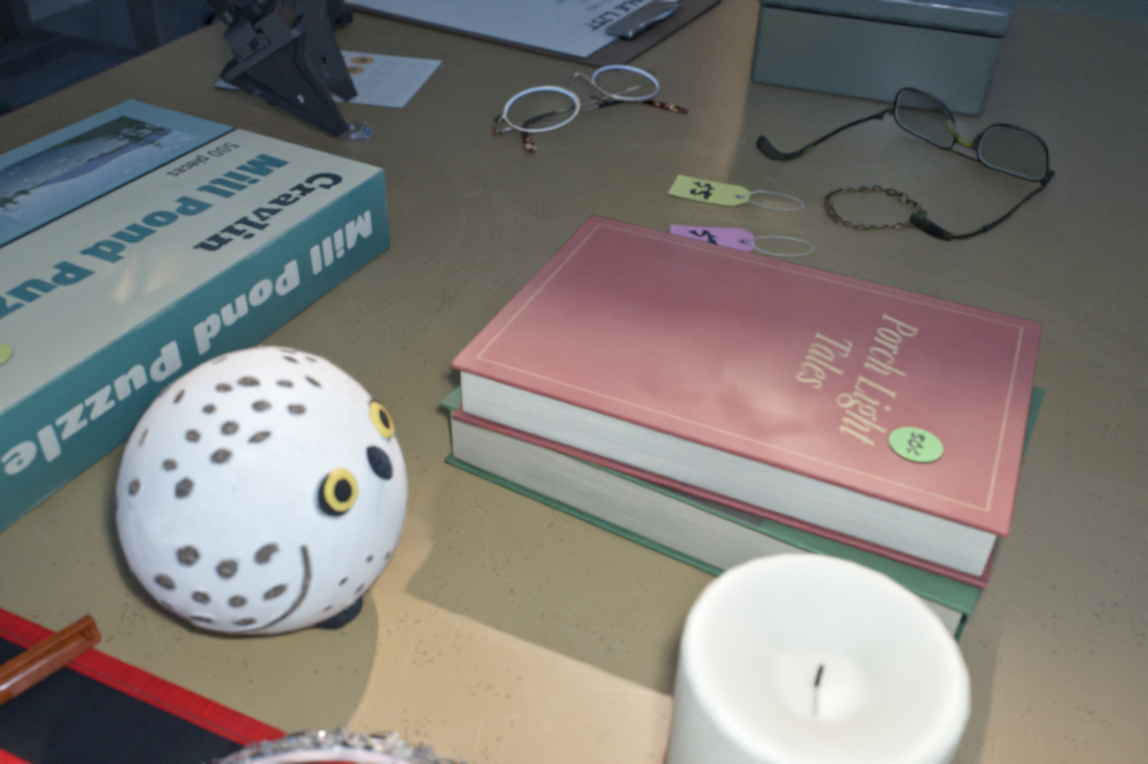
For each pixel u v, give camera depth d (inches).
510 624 15.02
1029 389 15.90
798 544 14.66
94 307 17.74
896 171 27.59
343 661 14.41
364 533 13.42
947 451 14.66
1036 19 38.40
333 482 12.87
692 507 15.49
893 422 15.14
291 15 24.46
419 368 19.92
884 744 9.30
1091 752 13.62
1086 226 25.43
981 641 15.04
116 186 21.31
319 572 13.11
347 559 13.32
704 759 9.76
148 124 23.80
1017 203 26.31
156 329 17.75
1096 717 14.06
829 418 15.17
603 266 18.44
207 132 23.56
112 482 17.13
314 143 27.86
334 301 21.70
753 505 15.11
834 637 10.57
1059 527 16.98
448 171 26.76
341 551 13.20
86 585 15.36
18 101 80.24
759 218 25.23
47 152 22.48
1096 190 27.05
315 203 20.99
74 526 16.31
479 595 15.44
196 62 32.32
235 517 12.48
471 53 33.71
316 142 27.92
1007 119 30.68
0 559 15.72
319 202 21.03
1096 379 20.32
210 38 34.08
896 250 24.18
